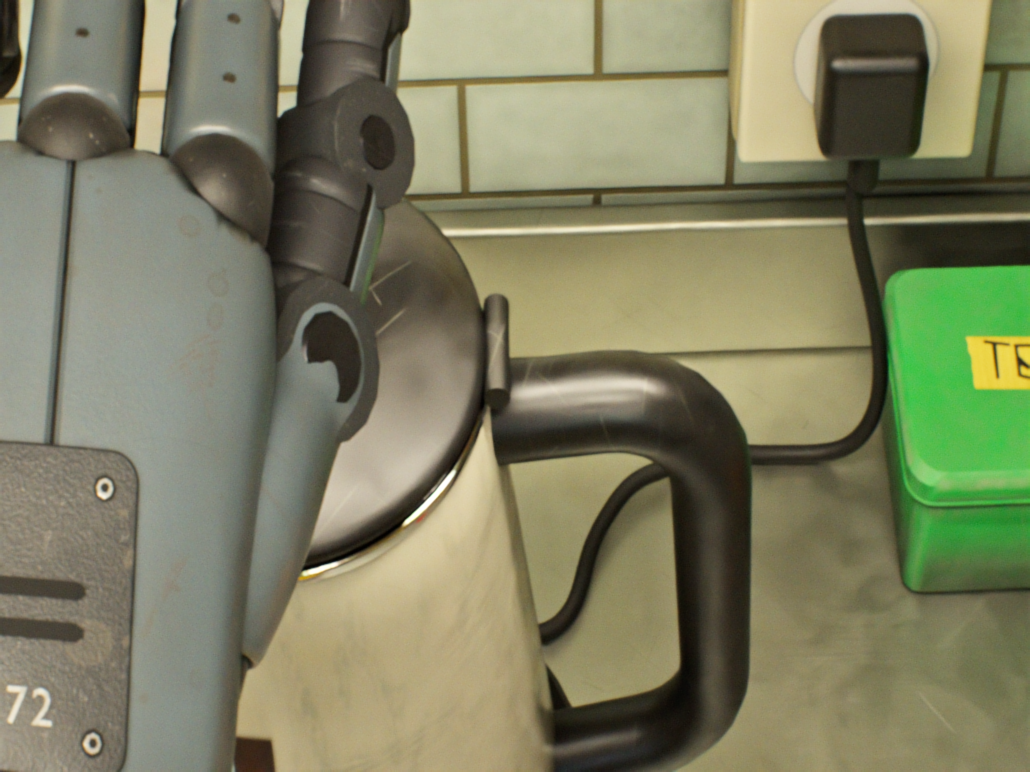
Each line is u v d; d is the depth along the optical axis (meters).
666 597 0.846
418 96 0.840
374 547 0.594
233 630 0.341
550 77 0.835
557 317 0.894
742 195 0.873
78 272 0.340
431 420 0.606
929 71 0.783
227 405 0.343
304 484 0.359
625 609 0.843
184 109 0.365
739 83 0.800
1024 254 0.875
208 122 0.362
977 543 0.822
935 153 0.808
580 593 0.839
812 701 0.819
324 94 0.389
